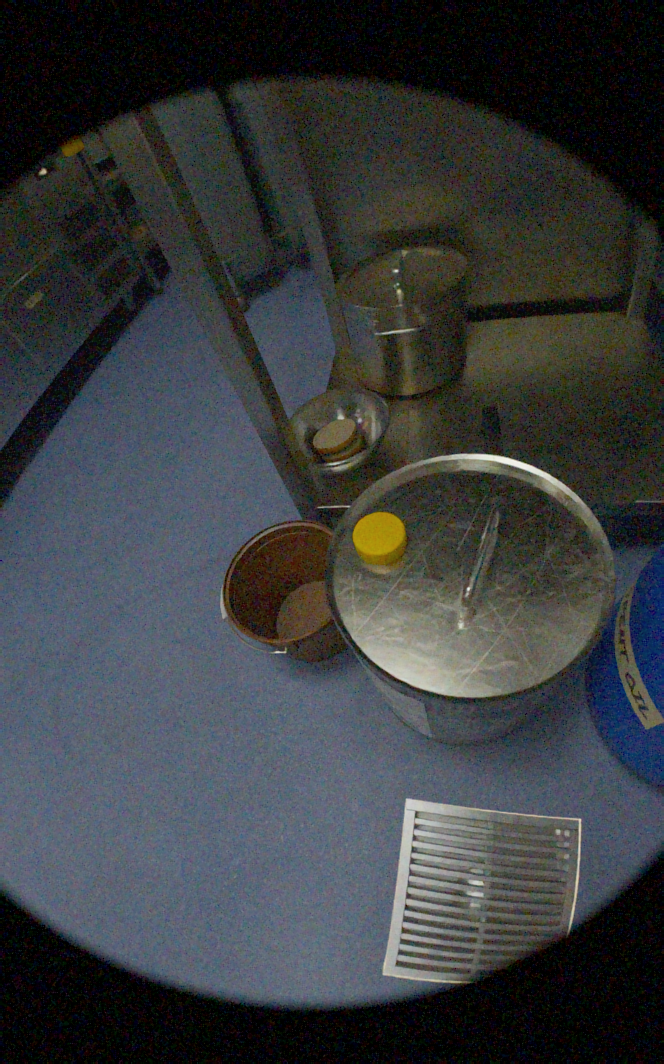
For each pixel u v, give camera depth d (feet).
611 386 2.295
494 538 1.383
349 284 2.516
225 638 2.726
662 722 1.185
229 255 4.771
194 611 2.916
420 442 2.419
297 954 1.669
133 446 4.303
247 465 3.606
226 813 2.127
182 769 2.325
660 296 2.854
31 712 2.836
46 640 3.175
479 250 2.637
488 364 2.686
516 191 2.256
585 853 1.584
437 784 1.937
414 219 2.552
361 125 2.109
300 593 2.719
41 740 2.684
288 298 5.185
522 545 1.340
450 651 1.226
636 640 1.289
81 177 4.842
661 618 1.118
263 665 2.545
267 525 3.161
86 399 5.302
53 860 2.192
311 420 2.643
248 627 2.177
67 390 5.682
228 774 2.242
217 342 1.566
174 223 1.190
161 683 2.676
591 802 1.692
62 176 4.530
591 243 2.396
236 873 1.946
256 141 3.984
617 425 2.138
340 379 3.038
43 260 4.437
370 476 2.440
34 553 3.830
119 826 2.226
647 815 1.573
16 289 4.153
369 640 1.316
